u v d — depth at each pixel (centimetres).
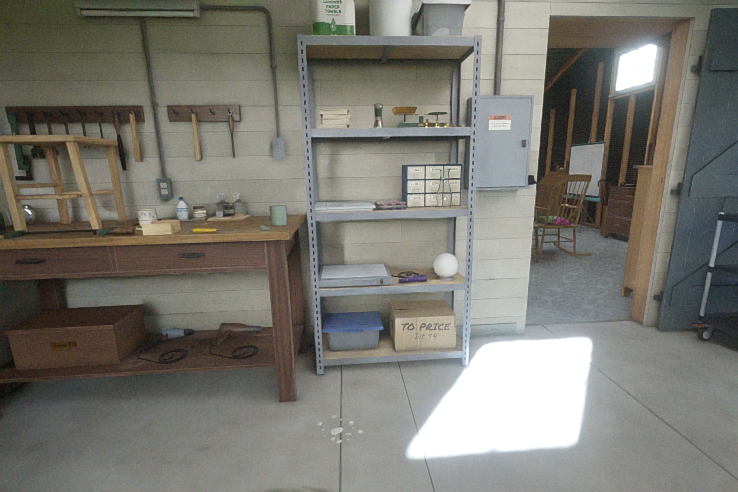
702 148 226.7
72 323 184.1
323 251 230.1
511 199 232.6
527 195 233.1
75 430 167.5
